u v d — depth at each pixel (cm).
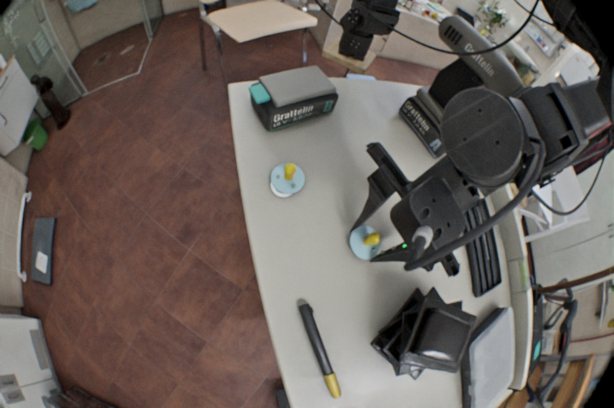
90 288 85.5
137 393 72.7
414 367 20.0
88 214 96.5
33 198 90.0
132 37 146.6
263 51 146.6
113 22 134.4
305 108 30.6
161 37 145.9
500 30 157.4
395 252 24.7
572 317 18.2
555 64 69.6
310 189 31.0
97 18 115.3
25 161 90.4
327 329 26.0
